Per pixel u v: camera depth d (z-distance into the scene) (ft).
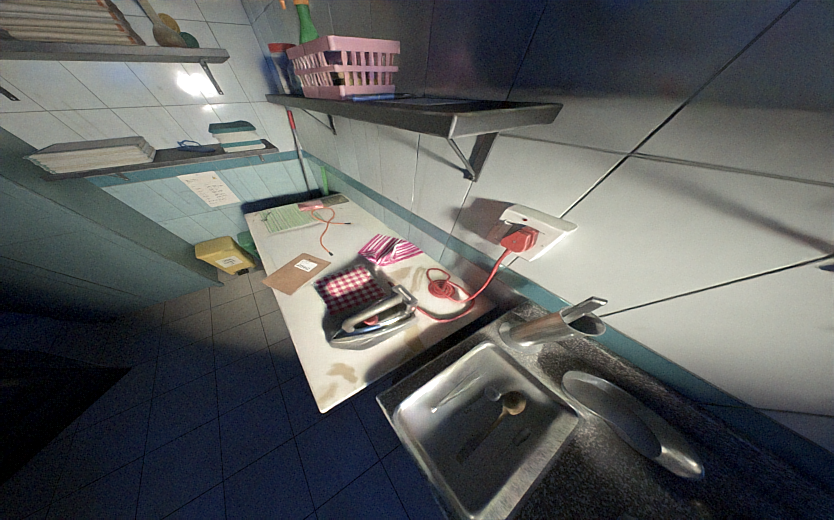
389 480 2.571
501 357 1.388
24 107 2.507
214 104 3.264
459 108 0.688
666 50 0.570
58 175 2.438
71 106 2.658
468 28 0.899
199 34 2.696
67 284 3.287
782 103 0.492
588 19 0.642
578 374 1.251
